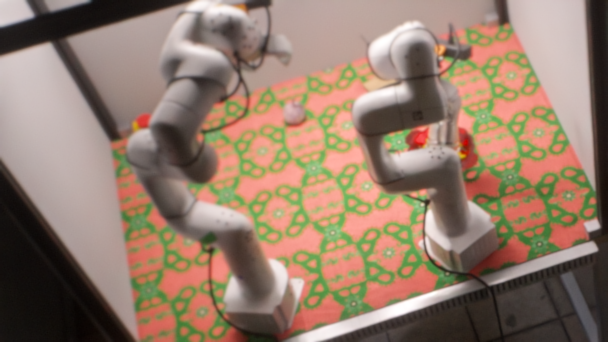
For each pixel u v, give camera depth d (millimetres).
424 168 2041
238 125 2548
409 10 2568
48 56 2248
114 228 2325
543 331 3078
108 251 2212
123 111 2533
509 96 2517
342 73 2616
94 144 2394
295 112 2504
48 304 3007
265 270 2118
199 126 1796
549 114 2472
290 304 2197
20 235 2965
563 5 2051
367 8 2524
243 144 2511
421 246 2281
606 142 2026
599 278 2397
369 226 2333
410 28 1943
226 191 2432
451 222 2166
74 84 2393
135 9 1495
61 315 3087
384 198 2375
